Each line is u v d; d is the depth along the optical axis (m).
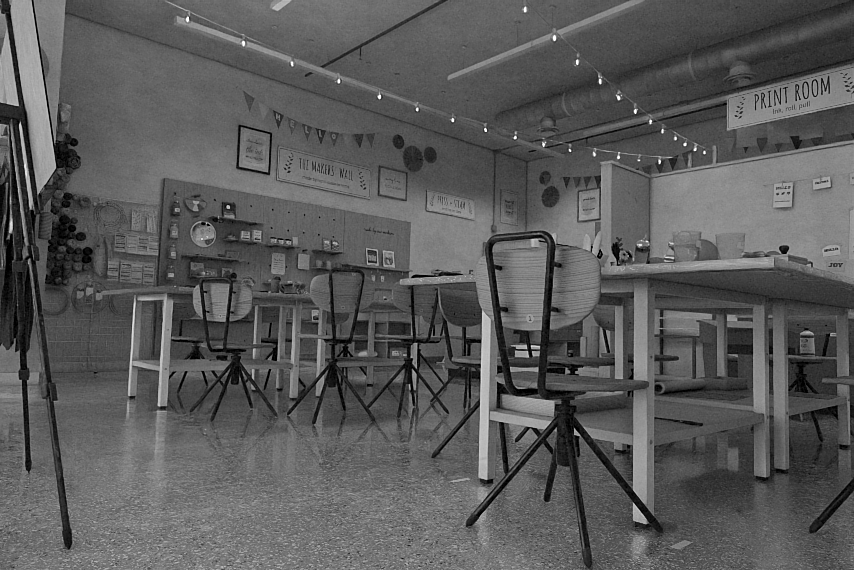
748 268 1.485
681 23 6.133
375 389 5.382
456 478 2.300
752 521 1.875
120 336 6.535
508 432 3.354
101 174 6.460
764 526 1.829
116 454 2.534
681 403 2.681
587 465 2.589
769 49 5.892
